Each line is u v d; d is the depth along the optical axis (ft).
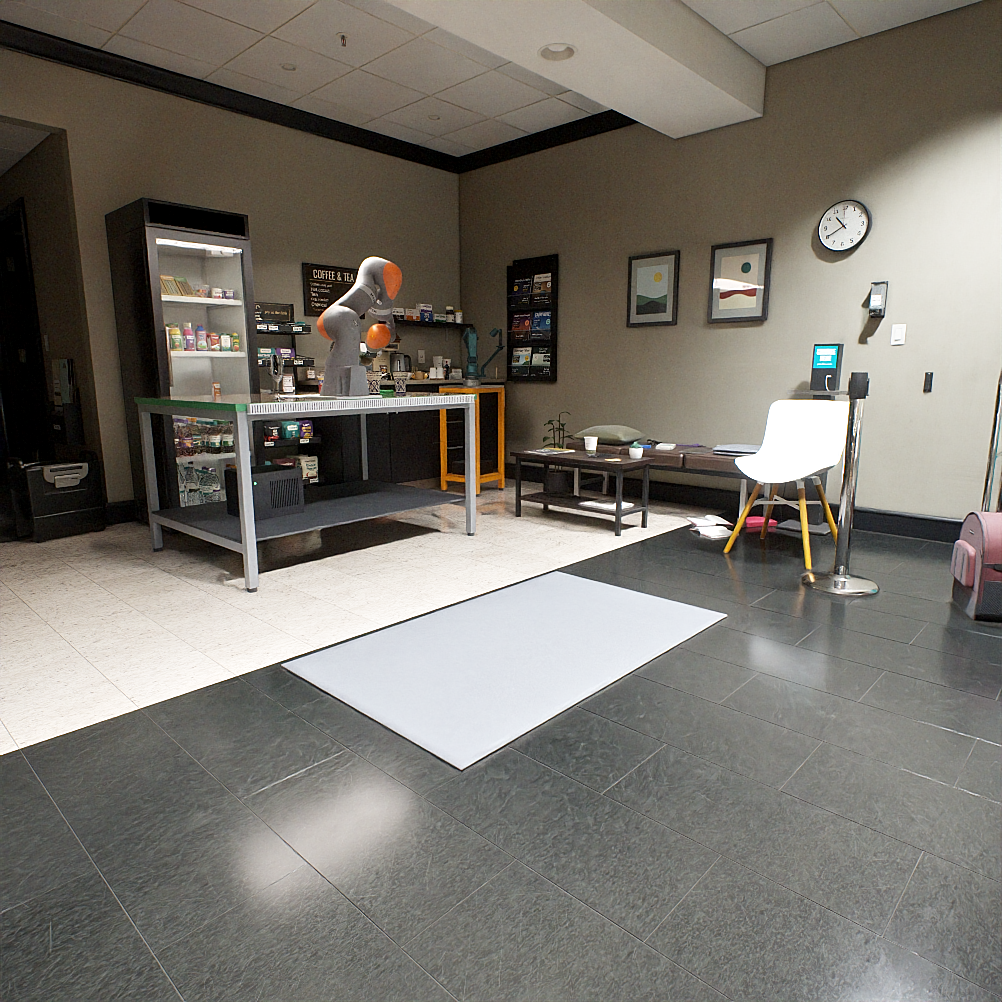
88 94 13.497
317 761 5.812
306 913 4.186
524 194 18.966
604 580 10.762
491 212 19.891
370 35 12.758
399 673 7.436
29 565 11.680
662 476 17.172
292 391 12.644
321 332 11.281
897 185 12.845
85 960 3.857
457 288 21.126
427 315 19.824
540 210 18.662
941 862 4.603
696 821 5.027
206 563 11.770
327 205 17.566
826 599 9.848
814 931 4.042
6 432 19.624
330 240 17.754
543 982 3.711
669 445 15.661
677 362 16.460
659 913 4.178
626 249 16.997
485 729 6.252
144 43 13.050
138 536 13.699
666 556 12.127
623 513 13.593
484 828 4.956
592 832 4.911
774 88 14.106
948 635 8.508
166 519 11.947
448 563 11.729
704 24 12.252
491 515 15.568
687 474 16.684
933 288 12.675
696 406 16.275
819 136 13.648
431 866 4.579
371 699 6.826
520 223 19.204
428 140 18.647
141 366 13.515
